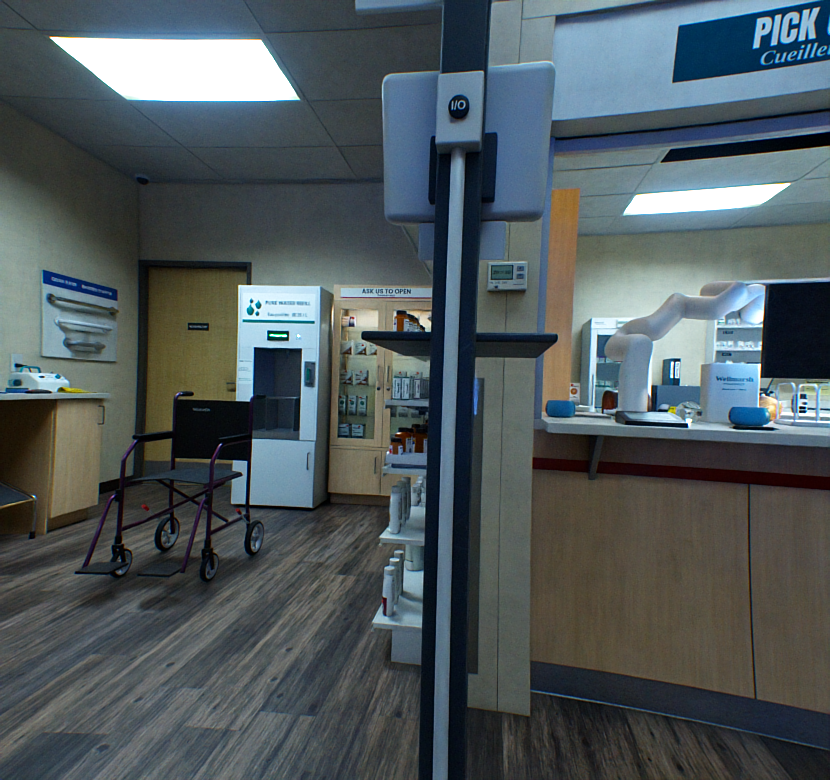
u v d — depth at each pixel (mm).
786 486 1723
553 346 2627
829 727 1725
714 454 1755
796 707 1736
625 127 1770
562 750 1583
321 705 1732
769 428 1646
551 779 1475
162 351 5207
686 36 1666
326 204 4886
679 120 1738
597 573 1809
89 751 1570
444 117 574
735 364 2022
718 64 1653
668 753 1616
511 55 1727
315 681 1860
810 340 1873
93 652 2078
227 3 2781
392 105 652
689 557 1767
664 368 5975
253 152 4357
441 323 599
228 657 2013
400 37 2929
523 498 1718
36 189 4144
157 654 2046
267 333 4283
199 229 5074
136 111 3862
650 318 1961
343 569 2922
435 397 600
